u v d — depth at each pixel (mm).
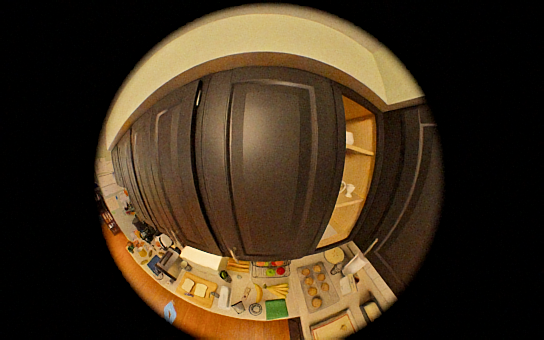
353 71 93
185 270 359
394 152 161
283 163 207
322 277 413
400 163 138
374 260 157
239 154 200
